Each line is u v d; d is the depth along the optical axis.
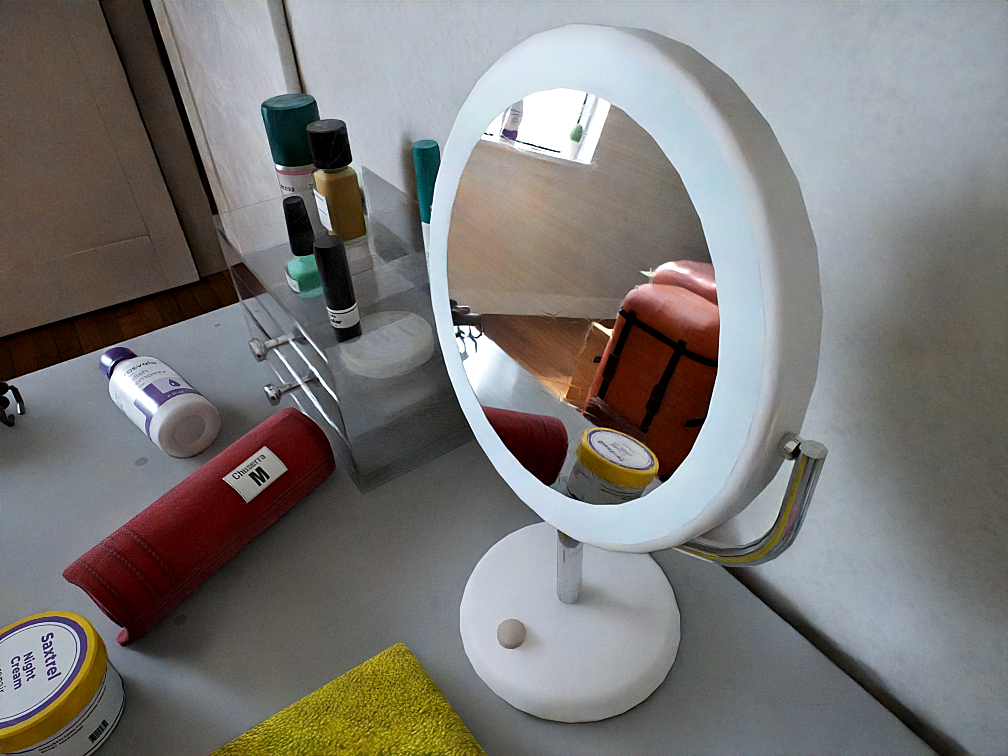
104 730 0.356
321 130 0.538
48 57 1.756
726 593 0.411
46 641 0.349
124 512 0.483
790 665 0.374
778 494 0.387
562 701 0.349
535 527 0.435
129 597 0.378
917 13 0.237
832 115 0.276
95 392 0.593
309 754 0.332
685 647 0.385
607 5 0.353
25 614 0.422
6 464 0.527
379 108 0.627
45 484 0.509
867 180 0.275
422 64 0.532
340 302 0.458
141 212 2.051
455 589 0.421
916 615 0.339
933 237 0.262
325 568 0.438
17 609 0.425
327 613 0.412
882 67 0.254
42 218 1.934
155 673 0.387
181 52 1.253
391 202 0.689
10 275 1.961
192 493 0.422
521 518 0.463
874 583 0.353
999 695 0.317
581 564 0.369
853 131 0.272
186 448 0.515
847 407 0.325
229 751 0.336
